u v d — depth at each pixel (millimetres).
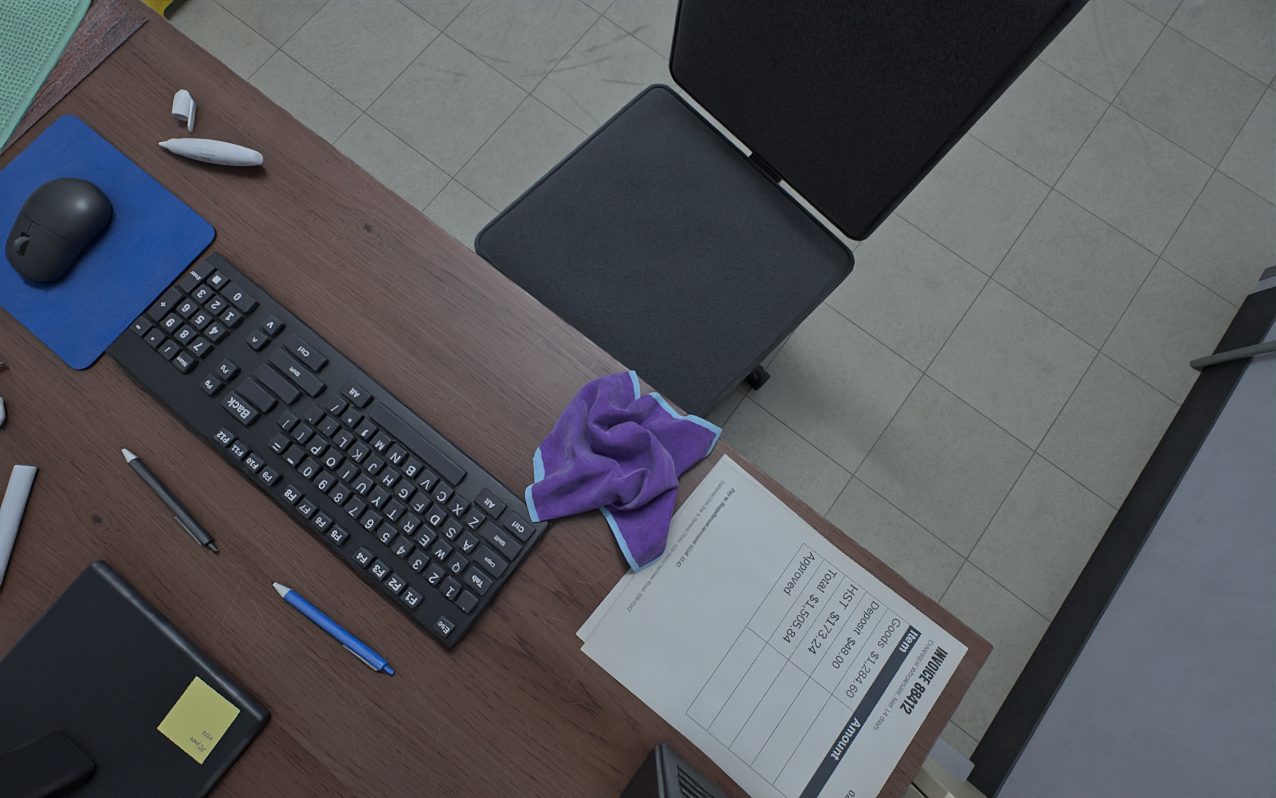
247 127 589
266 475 495
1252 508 994
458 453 516
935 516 1245
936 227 1371
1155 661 964
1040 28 492
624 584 507
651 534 490
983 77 549
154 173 579
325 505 499
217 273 538
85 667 479
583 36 1464
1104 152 1411
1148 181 1397
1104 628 1092
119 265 556
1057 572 1225
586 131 1414
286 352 525
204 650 495
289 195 575
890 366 1307
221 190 576
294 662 494
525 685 492
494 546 492
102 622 486
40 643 482
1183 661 924
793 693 491
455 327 551
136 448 527
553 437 523
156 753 467
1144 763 874
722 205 871
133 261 557
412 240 567
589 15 1476
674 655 495
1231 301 1341
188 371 519
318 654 495
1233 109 1436
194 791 462
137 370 519
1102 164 1405
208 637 497
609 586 507
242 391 512
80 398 536
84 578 492
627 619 501
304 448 510
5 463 524
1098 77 1450
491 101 1428
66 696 475
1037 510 1249
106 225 559
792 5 647
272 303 541
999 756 1099
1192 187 1395
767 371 1303
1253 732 781
